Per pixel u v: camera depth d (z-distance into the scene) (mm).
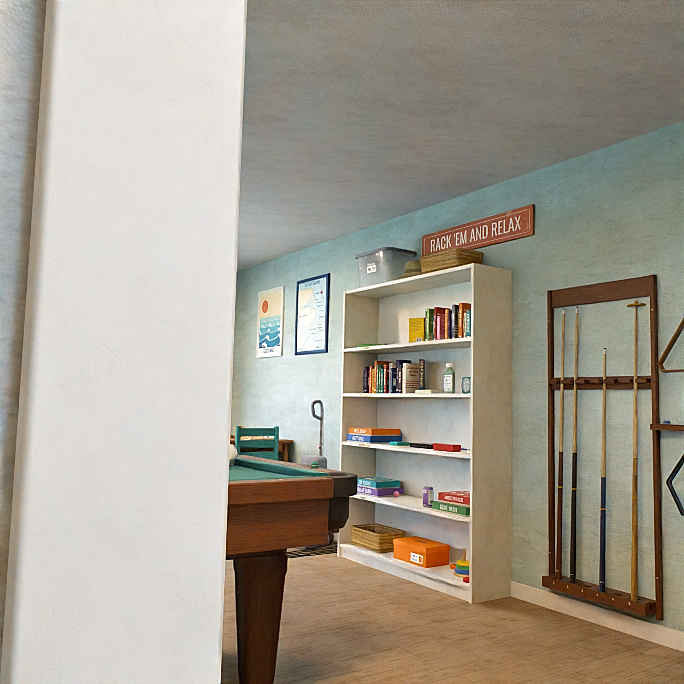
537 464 3759
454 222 4457
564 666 2807
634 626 3208
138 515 208
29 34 212
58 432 196
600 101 3023
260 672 2456
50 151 201
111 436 205
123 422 207
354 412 4871
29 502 191
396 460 4759
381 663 2791
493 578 3765
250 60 2736
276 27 2490
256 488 2259
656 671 2777
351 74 2831
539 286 3838
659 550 3121
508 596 3823
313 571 4292
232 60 236
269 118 3290
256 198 4589
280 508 2333
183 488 216
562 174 3762
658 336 3227
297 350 5993
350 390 4864
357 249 5360
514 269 4000
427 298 4612
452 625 3298
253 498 2251
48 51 204
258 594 2455
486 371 3840
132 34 216
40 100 208
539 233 3866
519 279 3963
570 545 3455
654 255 3274
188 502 217
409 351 4685
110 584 202
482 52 2630
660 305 3230
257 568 2450
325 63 2745
